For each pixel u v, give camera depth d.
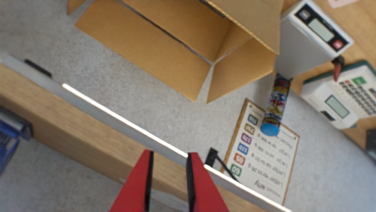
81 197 0.475
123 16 0.525
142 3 0.546
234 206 0.278
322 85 0.666
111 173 0.388
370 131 0.792
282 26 0.564
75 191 0.473
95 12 0.500
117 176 0.391
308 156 0.792
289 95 0.817
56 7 0.539
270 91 0.780
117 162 0.253
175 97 0.623
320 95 0.680
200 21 0.606
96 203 0.485
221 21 0.637
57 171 0.467
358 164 0.915
